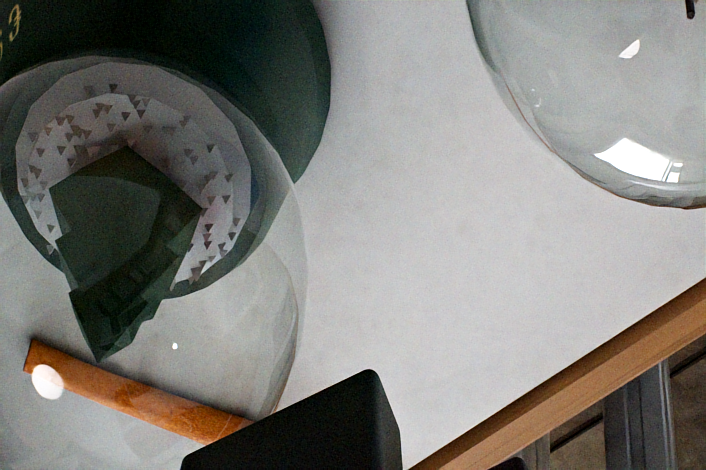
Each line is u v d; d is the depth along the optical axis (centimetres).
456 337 42.9
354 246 41.7
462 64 39.0
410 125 39.9
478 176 40.5
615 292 42.0
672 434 125.1
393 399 44.0
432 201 40.9
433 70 39.1
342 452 23.9
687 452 163.5
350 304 42.6
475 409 44.1
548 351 43.0
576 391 43.5
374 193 40.9
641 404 123.8
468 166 40.4
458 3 38.2
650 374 125.3
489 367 43.4
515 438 44.4
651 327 42.5
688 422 161.6
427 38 38.7
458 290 42.2
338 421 24.6
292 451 24.5
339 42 38.9
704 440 162.6
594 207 40.8
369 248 41.7
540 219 41.0
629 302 42.1
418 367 43.5
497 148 40.1
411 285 42.2
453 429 44.4
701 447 163.1
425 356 43.3
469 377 43.5
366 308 42.6
